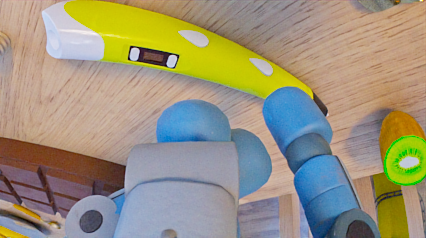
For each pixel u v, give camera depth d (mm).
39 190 345
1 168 310
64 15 92
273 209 1325
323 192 50
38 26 132
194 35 88
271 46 83
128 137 223
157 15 91
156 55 99
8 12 124
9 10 122
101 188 291
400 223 360
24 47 153
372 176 589
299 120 57
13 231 951
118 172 272
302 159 58
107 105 191
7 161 296
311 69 78
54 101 207
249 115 138
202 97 145
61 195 339
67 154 284
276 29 71
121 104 184
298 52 74
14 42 150
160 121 69
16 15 125
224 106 143
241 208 1498
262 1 61
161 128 68
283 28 68
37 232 808
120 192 84
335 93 78
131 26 91
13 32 141
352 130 88
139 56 101
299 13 52
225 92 131
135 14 91
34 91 201
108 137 235
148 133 207
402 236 342
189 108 60
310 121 53
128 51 100
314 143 53
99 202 85
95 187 295
